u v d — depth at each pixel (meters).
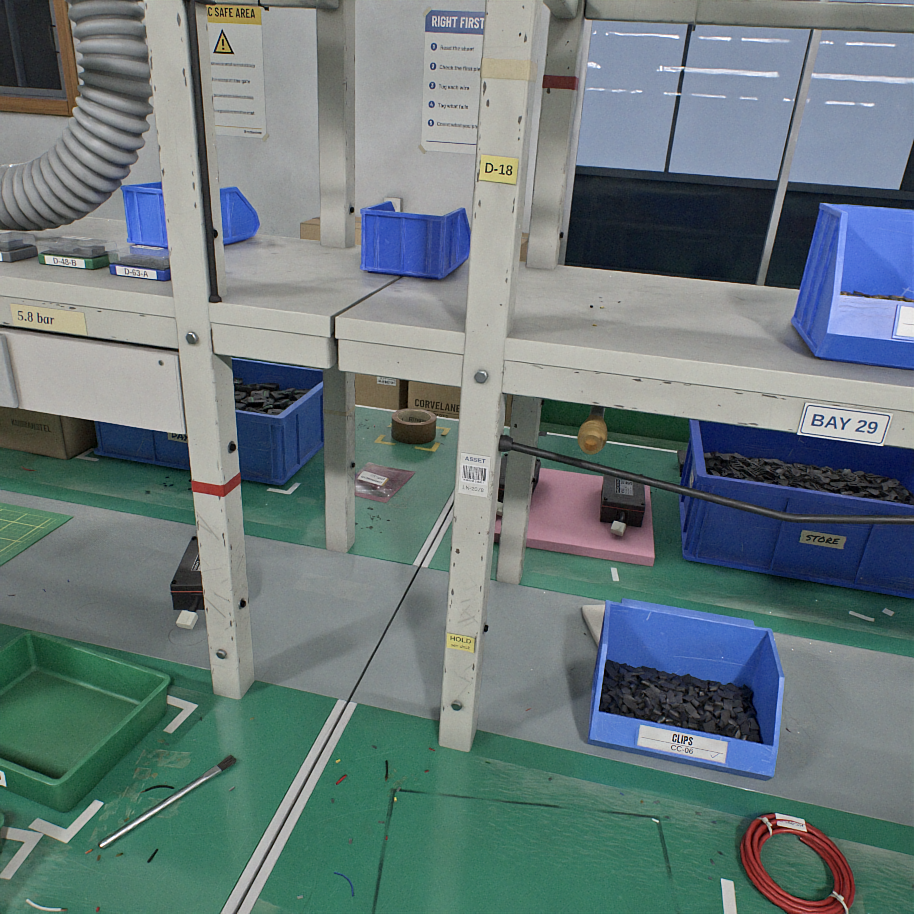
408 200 3.762
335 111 0.994
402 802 0.823
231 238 1.030
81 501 1.382
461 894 0.730
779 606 1.209
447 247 0.908
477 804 0.827
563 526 1.365
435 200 3.731
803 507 1.233
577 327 0.734
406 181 3.727
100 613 1.091
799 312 0.778
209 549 0.862
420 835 0.787
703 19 0.868
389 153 3.693
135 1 0.867
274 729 0.908
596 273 1.004
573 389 0.688
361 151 3.720
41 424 1.510
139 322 0.767
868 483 1.387
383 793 0.832
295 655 1.033
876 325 0.641
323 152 1.019
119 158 0.908
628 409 0.684
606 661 1.001
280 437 1.450
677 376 0.660
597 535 1.343
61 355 0.802
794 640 1.132
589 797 0.844
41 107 3.995
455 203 3.714
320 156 1.022
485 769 0.872
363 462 1.607
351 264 0.958
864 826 0.831
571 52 0.903
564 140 0.943
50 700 0.923
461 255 0.995
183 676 0.981
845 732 0.962
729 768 0.861
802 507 1.233
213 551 0.862
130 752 0.863
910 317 0.635
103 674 0.935
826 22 0.842
